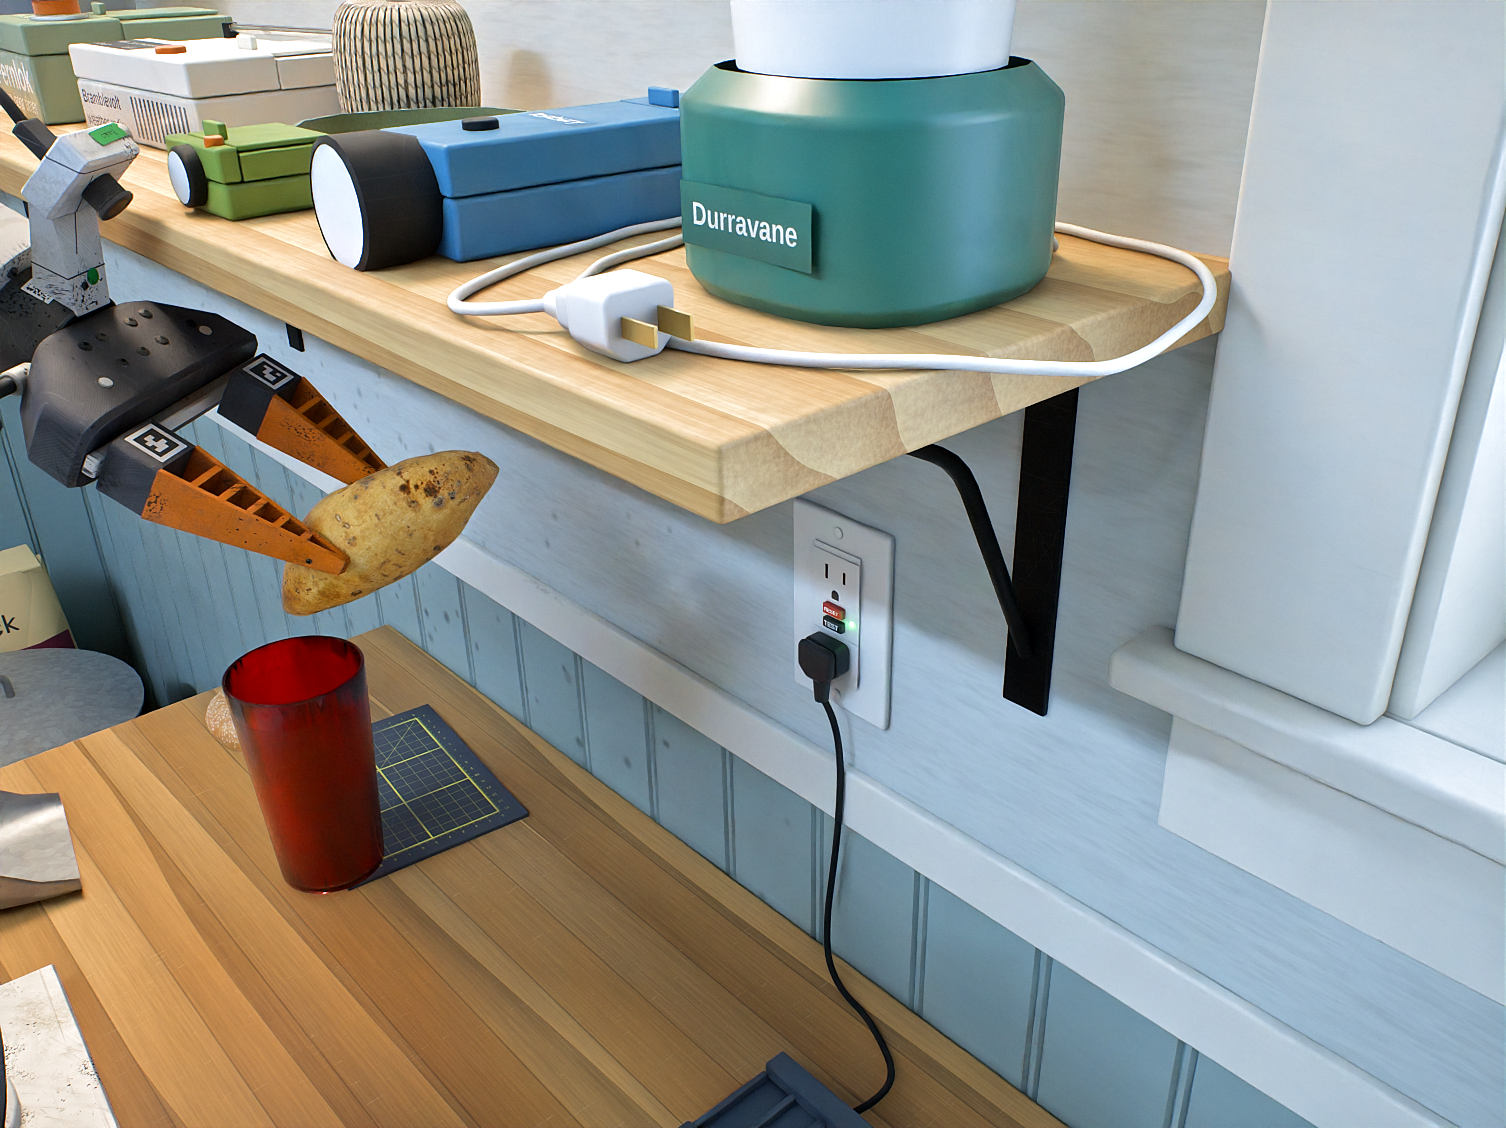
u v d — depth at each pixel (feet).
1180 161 1.534
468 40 2.262
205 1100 2.326
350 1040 2.444
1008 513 1.910
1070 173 1.651
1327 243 1.379
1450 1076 1.649
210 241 1.709
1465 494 1.408
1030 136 1.281
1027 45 1.639
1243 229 1.444
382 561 1.896
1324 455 1.456
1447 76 1.243
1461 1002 1.605
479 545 3.249
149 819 3.058
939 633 2.103
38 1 2.664
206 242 1.718
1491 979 1.517
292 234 1.728
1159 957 1.938
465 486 1.925
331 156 1.505
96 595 6.528
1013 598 1.854
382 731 3.354
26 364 1.819
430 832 2.980
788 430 1.065
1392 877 1.572
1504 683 1.610
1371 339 1.376
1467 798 1.407
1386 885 1.582
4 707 5.163
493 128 1.604
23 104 2.784
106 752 3.309
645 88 2.223
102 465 1.770
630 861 2.890
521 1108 2.298
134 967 2.625
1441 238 1.293
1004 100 1.250
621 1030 2.454
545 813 3.050
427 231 1.542
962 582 2.027
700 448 1.036
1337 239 1.370
